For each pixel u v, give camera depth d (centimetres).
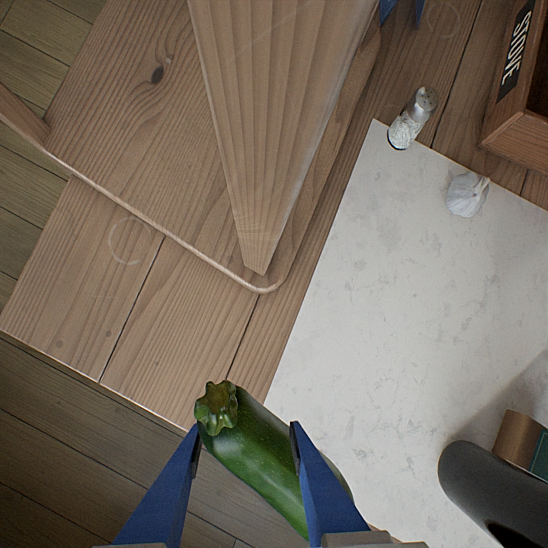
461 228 50.1
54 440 113.5
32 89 127.7
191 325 46.7
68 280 46.6
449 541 44.8
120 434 114.8
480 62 53.8
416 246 49.4
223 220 45.8
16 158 124.3
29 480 111.7
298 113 7.1
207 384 16.6
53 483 112.0
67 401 115.2
